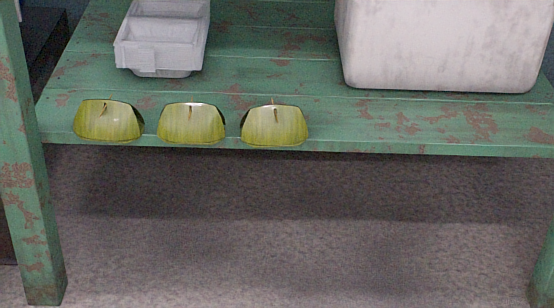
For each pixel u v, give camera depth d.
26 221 0.945
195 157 1.364
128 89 1.021
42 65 1.215
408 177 1.338
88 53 1.106
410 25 0.974
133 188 1.278
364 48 0.994
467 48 0.995
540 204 1.287
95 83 1.031
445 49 0.996
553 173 1.367
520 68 1.014
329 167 1.355
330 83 1.058
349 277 1.116
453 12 0.963
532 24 0.974
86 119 0.903
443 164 1.378
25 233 0.957
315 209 1.250
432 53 0.999
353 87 1.051
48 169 1.315
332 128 0.957
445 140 0.944
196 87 1.033
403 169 1.359
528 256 1.172
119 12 1.236
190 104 0.904
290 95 1.027
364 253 1.162
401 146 0.940
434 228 1.220
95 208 1.229
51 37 1.262
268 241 1.177
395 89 1.051
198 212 1.231
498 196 1.301
